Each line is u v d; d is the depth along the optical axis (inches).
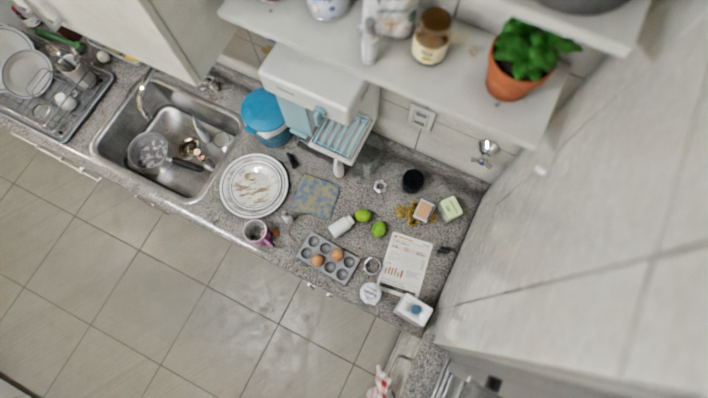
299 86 41.29
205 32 36.67
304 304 90.62
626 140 20.39
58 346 88.51
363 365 86.93
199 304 90.79
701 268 11.55
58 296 91.52
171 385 86.11
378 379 52.71
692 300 11.33
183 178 69.53
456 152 55.06
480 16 33.17
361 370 86.66
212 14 36.49
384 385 51.73
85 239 95.19
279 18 34.64
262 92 58.34
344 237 59.64
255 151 63.63
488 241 41.83
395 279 57.84
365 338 88.53
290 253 59.03
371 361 87.15
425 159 59.65
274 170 61.78
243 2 35.14
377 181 61.31
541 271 23.51
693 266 11.89
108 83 66.20
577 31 20.69
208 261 93.50
